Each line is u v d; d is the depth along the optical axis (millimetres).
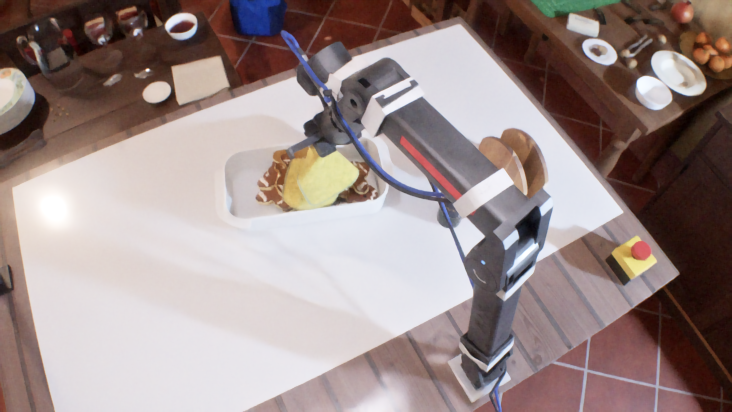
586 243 1046
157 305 929
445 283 984
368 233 1032
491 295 638
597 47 1584
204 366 877
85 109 1341
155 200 1046
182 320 918
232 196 1025
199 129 1147
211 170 1091
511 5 1841
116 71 1420
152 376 860
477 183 549
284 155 996
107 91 1378
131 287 944
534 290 986
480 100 1234
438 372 897
